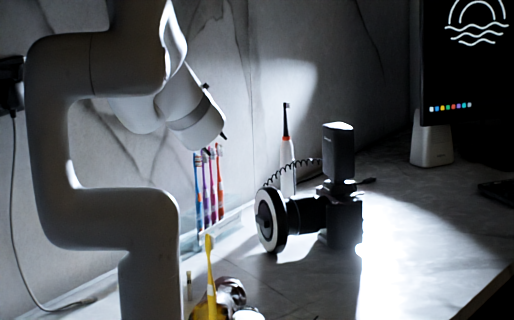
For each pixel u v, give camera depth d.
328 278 1.936
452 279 1.909
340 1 2.667
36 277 1.830
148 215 1.389
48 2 1.797
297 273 1.965
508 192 2.323
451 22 2.496
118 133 1.982
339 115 2.716
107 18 1.928
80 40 1.339
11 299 1.784
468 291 1.852
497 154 2.677
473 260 1.998
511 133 2.693
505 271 1.954
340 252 2.066
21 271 1.777
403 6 2.982
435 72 2.507
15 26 1.738
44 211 1.390
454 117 2.549
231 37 2.271
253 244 2.129
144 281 1.403
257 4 2.346
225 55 2.257
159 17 1.360
